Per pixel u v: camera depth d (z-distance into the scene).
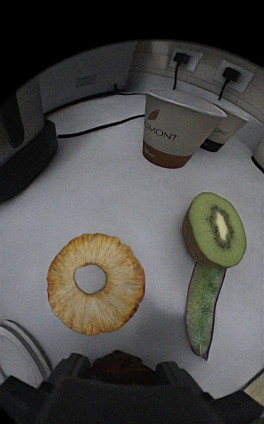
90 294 0.108
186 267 0.134
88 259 0.114
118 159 0.153
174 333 0.116
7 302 0.087
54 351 0.089
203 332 0.110
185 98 0.104
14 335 0.069
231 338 0.124
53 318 0.098
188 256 0.137
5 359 0.058
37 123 0.072
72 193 0.130
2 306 0.083
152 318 0.116
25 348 0.069
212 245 0.102
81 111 0.185
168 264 0.131
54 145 0.120
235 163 0.208
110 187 0.140
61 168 0.135
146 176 0.153
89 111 0.188
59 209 0.123
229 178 0.186
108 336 0.105
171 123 0.096
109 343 0.104
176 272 0.131
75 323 0.099
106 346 0.102
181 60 0.108
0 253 0.095
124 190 0.142
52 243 0.114
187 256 0.137
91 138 0.158
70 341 0.096
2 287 0.088
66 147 0.146
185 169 0.169
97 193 0.135
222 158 0.201
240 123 0.124
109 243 0.120
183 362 0.110
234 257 0.105
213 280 0.126
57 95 0.125
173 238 0.138
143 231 0.134
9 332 0.067
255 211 0.180
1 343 0.063
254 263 0.153
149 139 0.128
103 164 0.147
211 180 0.174
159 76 0.192
